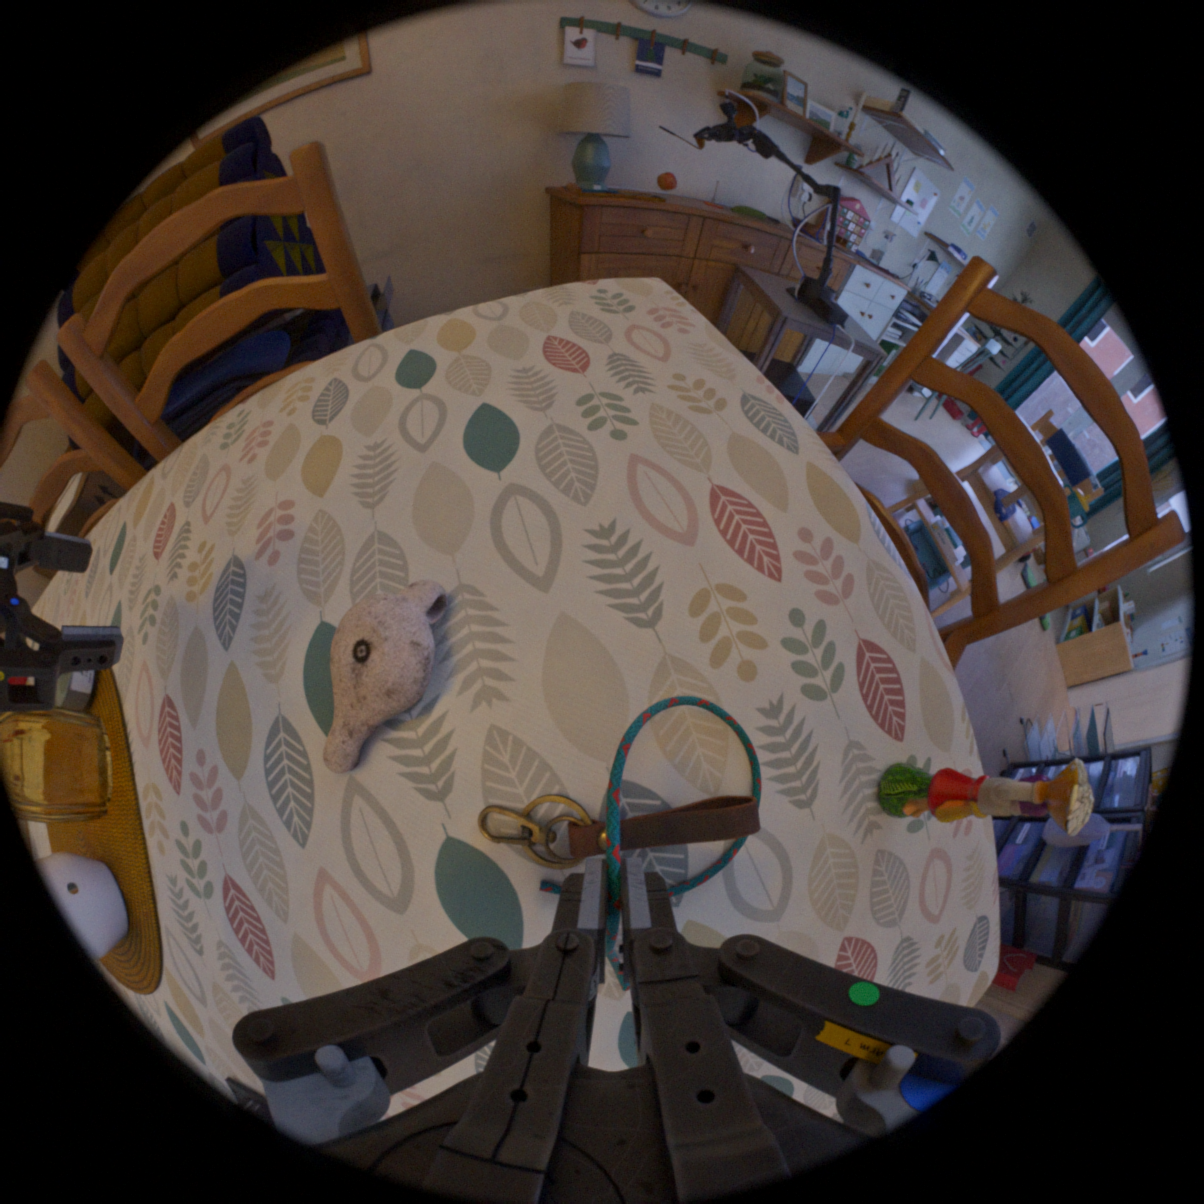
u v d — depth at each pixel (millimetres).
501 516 184
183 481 191
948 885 109
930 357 234
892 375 290
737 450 215
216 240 152
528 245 935
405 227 697
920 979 81
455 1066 73
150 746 112
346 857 117
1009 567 1253
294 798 123
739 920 116
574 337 257
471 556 175
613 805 99
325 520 179
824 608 176
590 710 152
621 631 165
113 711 108
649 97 383
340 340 557
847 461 1327
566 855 128
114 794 85
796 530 194
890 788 129
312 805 124
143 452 310
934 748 145
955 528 300
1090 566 119
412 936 106
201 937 71
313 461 197
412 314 1049
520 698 152
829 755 147
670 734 149
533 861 126
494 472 195
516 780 139
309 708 141
